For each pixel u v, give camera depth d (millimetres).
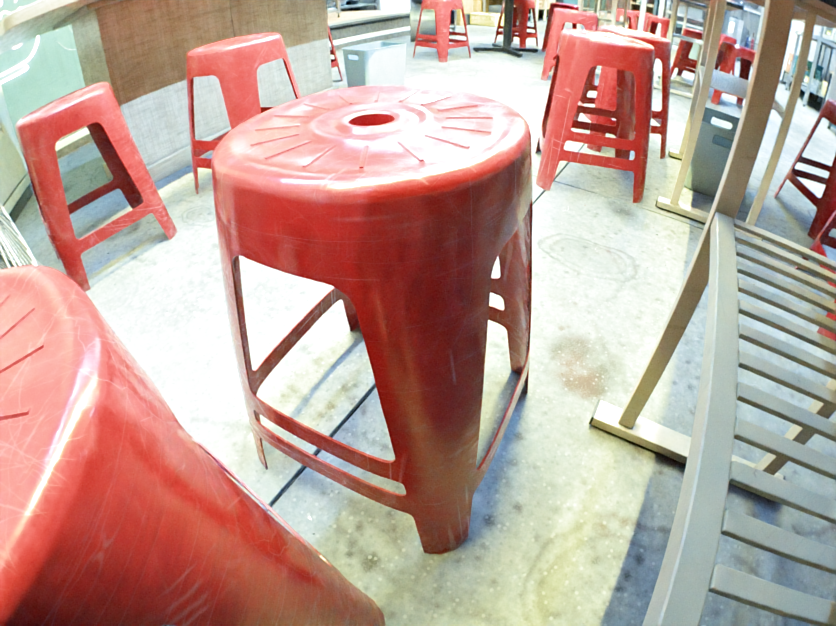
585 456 618
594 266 978
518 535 533
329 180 272
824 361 224
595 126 1412
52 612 95
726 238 340
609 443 633
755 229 353
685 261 1001
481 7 5341
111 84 1119
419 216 279
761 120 304
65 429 129
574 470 602
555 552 511
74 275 903
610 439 638
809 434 435
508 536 532
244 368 449
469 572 497
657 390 705
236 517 228
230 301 395
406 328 321
